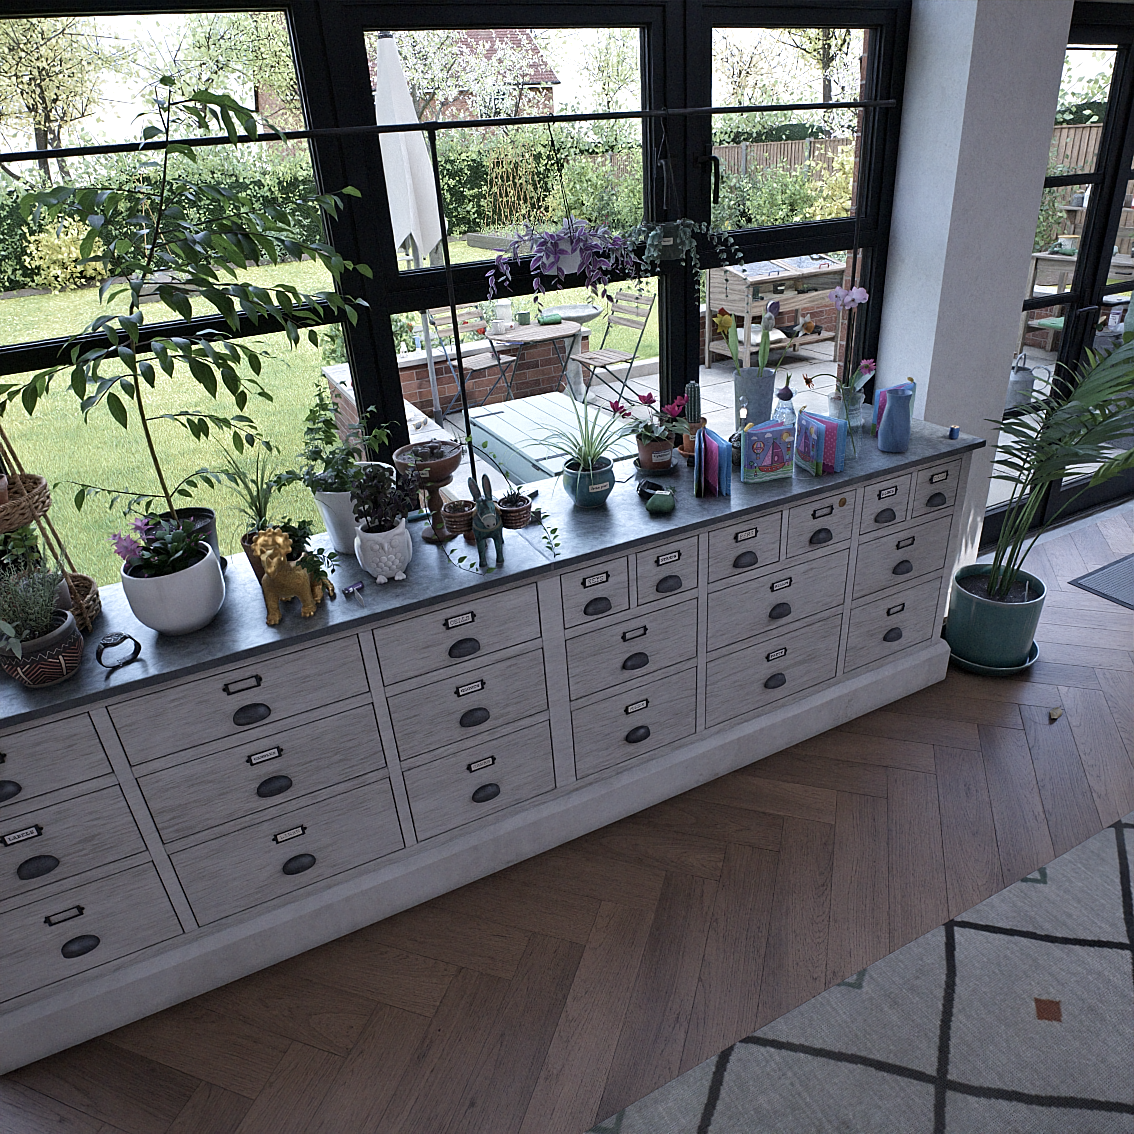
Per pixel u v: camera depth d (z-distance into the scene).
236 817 1.766
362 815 1.918
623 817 2.299
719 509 2.038
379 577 1.804
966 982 1.767
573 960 1.899
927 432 2.451
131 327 1.526
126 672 1.543
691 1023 1.738
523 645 1.931
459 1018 1.786
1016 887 1.981
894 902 1.977
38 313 14.385
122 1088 1.683
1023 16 2.184
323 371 5.737
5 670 1.489
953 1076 1.588
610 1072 1.655
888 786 2.333
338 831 1.905
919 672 2.684
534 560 1.853
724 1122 1.546
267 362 8.768
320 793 1.839
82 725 1.533
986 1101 1.540
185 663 1.558
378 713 1.823
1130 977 1.741
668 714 2.254
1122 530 3.667
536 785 2.135
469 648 1.839
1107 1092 1.533
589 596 1.963
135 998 1.800
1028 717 2.557
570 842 2.231
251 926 1.882
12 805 1.531
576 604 1.954
